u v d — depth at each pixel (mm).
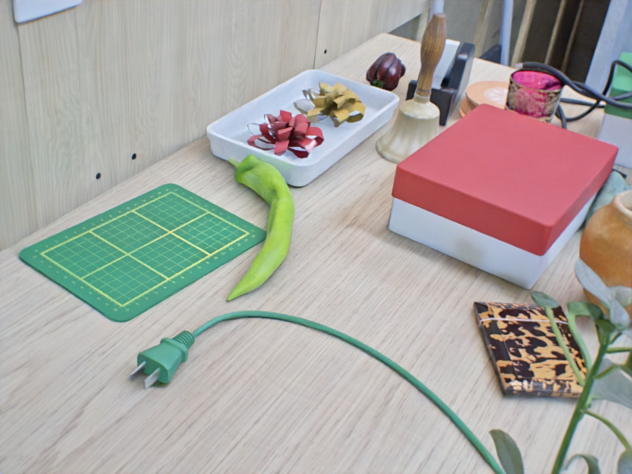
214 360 609
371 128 943
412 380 607
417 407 589
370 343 643
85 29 715
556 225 700
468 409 593
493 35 1987
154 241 728
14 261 688
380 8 1266
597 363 349
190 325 640
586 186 753
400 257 749
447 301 699
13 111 675
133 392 575
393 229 782
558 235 726
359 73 1117
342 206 815
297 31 1055
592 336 679
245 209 793
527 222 695
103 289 664
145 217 759
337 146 860
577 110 1079
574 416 365
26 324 624
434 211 744
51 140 725
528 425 586
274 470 529
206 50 888
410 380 609
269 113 968
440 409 590
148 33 792
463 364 633
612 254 651
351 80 1015
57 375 582
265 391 587
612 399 374
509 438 424
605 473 556
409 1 1362
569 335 659
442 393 604
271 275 706
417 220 762
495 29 1986
